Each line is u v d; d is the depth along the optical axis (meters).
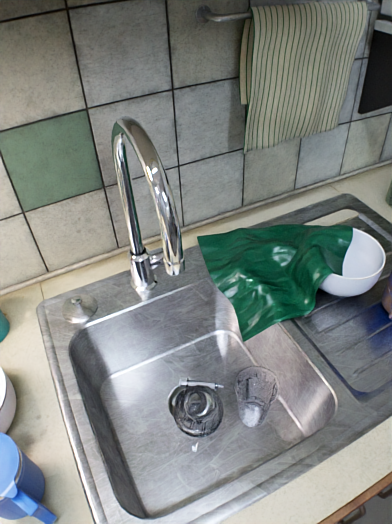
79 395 0.564
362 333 0.635
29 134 0.572
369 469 0.468
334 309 0.677
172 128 0.684
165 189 0.402
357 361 0.596
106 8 0.510
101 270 0.767
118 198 0.723
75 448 0.502
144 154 0.401
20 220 0.654
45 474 0.478
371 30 0.738
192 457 0.642
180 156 0.729
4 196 0.614
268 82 0.636
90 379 0.701
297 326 0.648
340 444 0.493
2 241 0.661
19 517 0.426
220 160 0.779
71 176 0.650
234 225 0.858
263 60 0.604
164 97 0.639
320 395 0.590
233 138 0.759
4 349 0.631
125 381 0.758
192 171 0.764
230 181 0.826
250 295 0.710
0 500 0.374
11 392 0.509
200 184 0.793
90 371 0.705
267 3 0.609
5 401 0.485
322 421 0.586
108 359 0.738
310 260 0.661
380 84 0.780
